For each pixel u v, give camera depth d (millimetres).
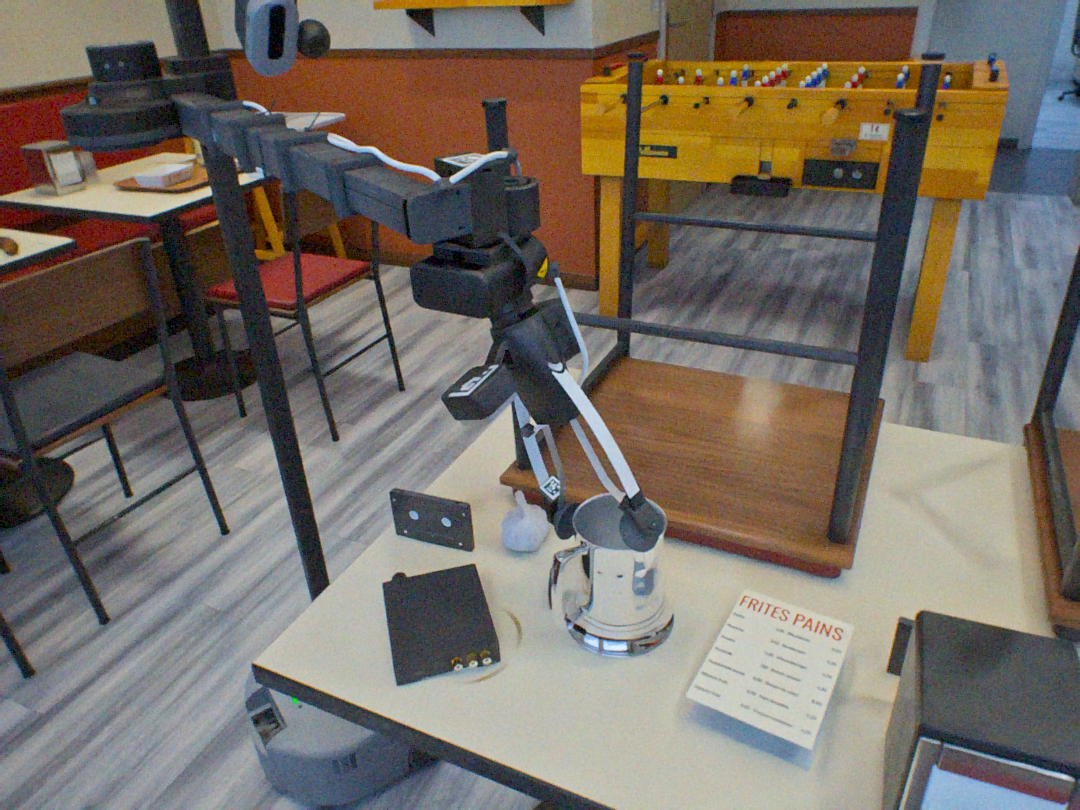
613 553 710
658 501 907
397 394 2832
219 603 1926
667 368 1198
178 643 1816
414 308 3541
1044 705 514
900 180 635
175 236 2731
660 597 761
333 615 825
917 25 4429
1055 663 543
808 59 4738
